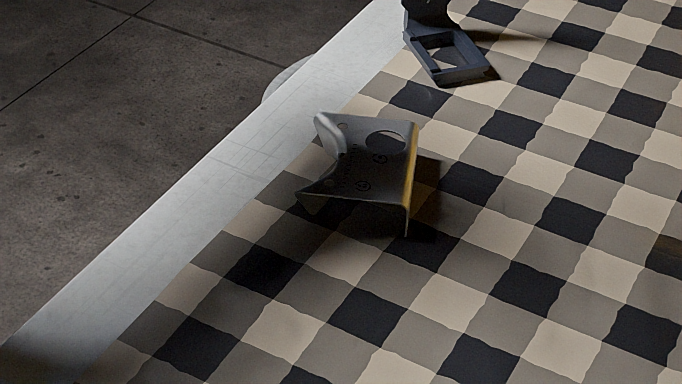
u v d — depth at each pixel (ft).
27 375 1.770
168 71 6.983
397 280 1.965
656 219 2.120
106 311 1.885
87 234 5.775
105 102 6.698
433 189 2.165
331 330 1.860
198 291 1.923
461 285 1.961
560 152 2.274
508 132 2.322
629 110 2.397
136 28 7.366
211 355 1.813
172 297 1.911
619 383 1.797
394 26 2.643
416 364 1.809
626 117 2.378
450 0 2.564
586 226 2.089
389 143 2.275
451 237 2.059
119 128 6.499
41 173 6.150
